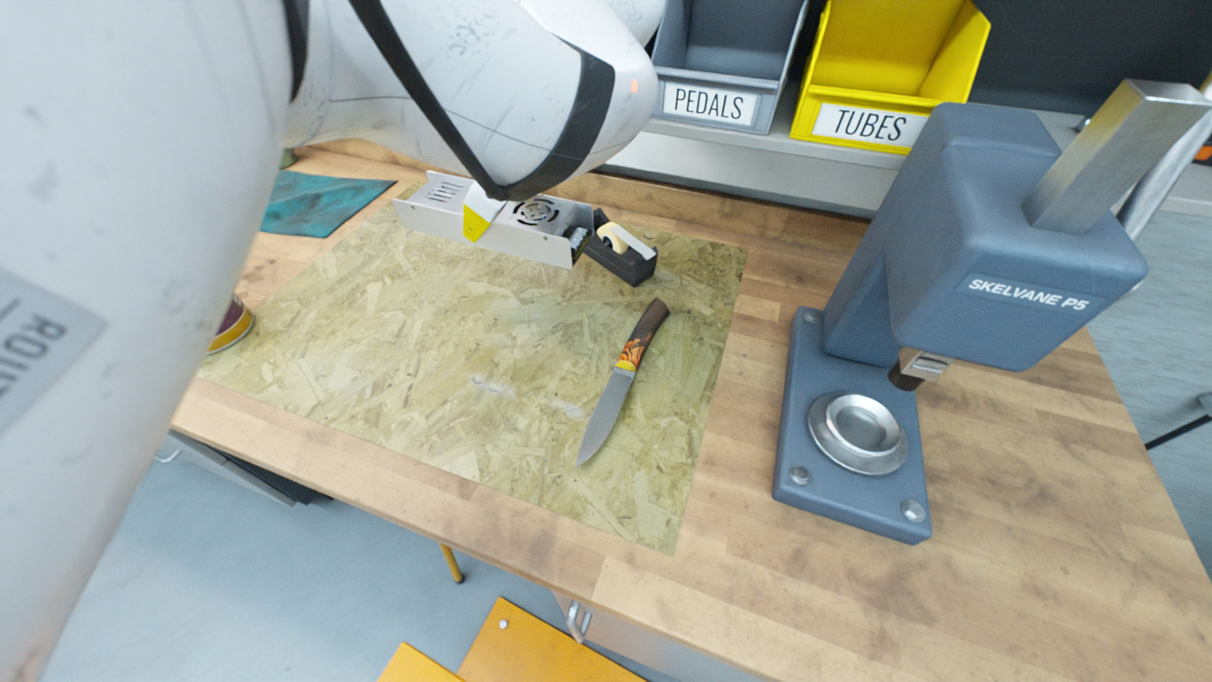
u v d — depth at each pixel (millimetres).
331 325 609
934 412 514
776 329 602
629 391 534
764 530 427
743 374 551
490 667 1066
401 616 1148
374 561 1236
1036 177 285
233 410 519
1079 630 372
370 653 1095
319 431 500
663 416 510
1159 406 740
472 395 531
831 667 356
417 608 1159
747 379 546
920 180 359
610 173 767
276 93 57
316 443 490
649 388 536
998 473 464
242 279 675
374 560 1237
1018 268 246
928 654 361
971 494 449
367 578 1207
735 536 423
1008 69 486
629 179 753
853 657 360
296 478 475
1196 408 720
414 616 1147
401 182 866
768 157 611
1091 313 251
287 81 59
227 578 1209
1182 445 780
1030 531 425
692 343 584
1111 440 489
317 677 1064
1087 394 529
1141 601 386
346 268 690
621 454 479
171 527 1299
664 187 736
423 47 138
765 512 438
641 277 647
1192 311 616
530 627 1120
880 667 356
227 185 52
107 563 1235
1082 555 410
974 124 338
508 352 575
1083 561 407
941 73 456
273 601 1171
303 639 1115
